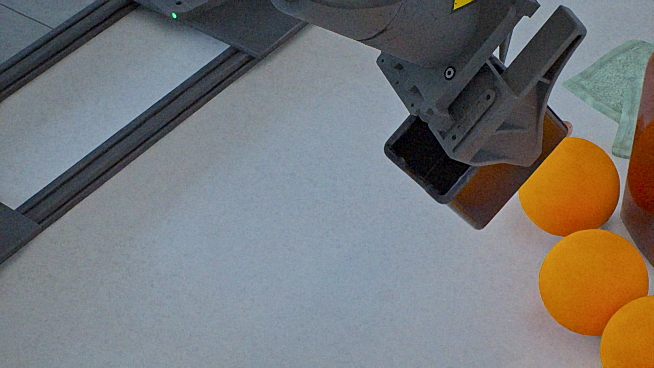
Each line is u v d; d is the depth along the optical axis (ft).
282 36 3.943
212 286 3.344
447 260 3.394
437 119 2.455
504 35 2.392
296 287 3.337
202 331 3.238
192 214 3.532
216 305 3.298
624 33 4.067
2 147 3.740
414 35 2.344
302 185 3.605
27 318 3.278
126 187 3.612
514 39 4.055
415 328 3.232
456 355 3.169
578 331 3.127
